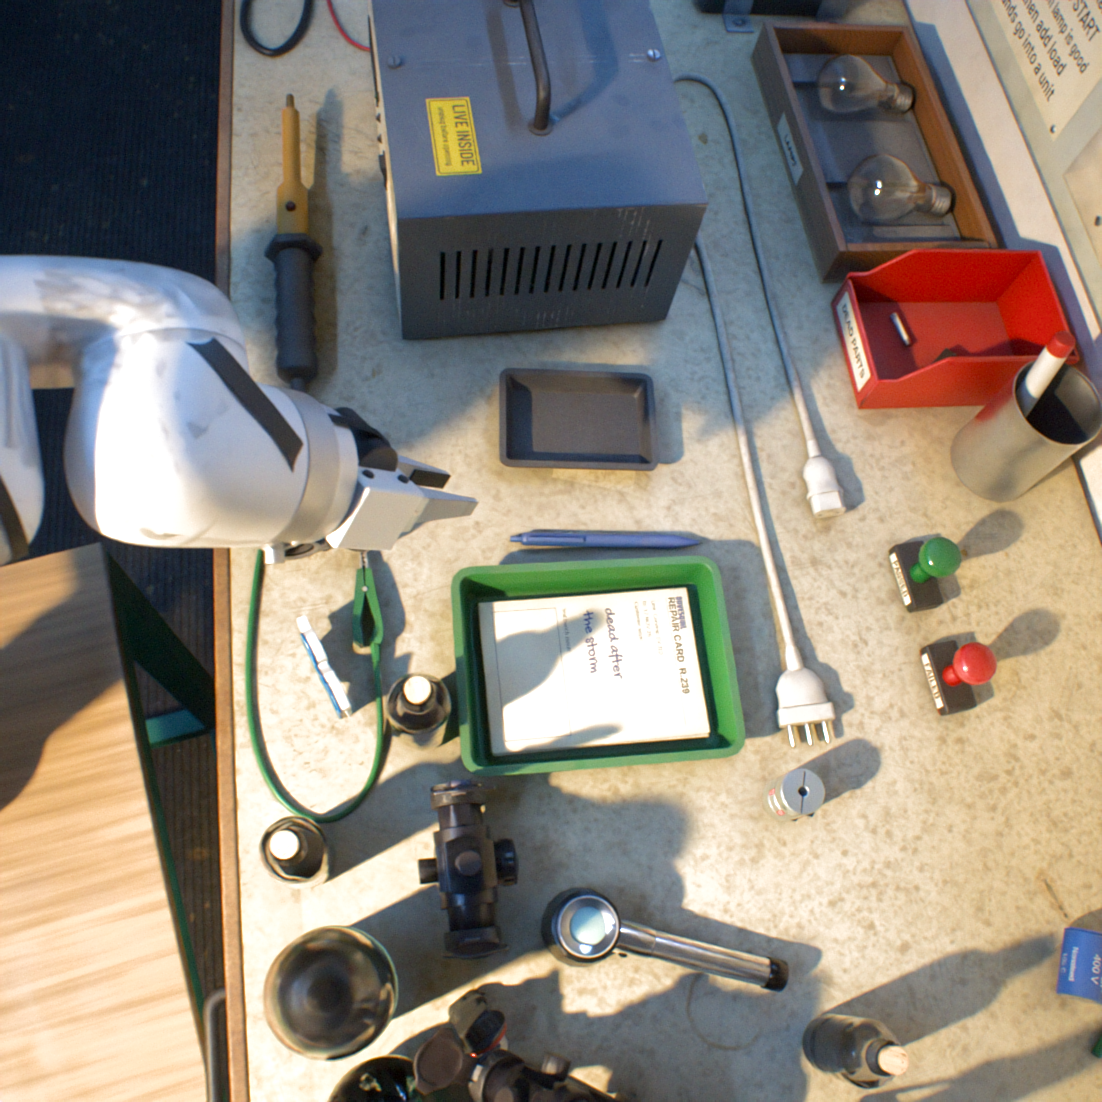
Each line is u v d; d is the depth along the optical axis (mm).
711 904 646
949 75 951
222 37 871
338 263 794
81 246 1782
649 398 760
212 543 431
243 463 408
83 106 1902
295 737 654
